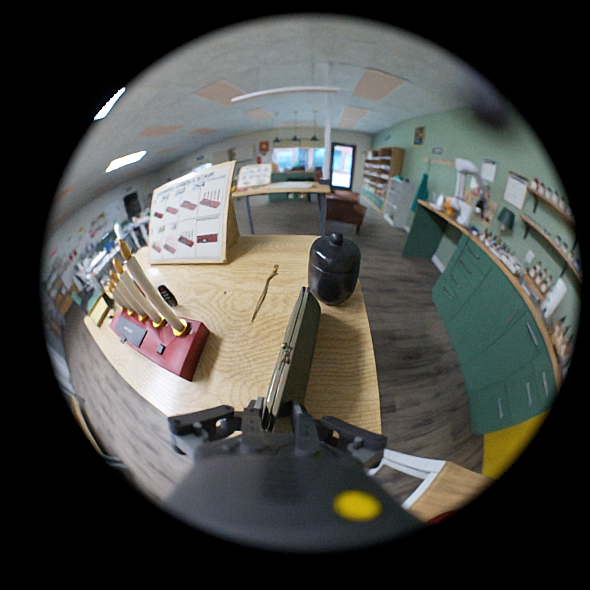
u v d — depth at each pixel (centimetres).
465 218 87.3
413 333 116.5
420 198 217.2
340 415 16.6
